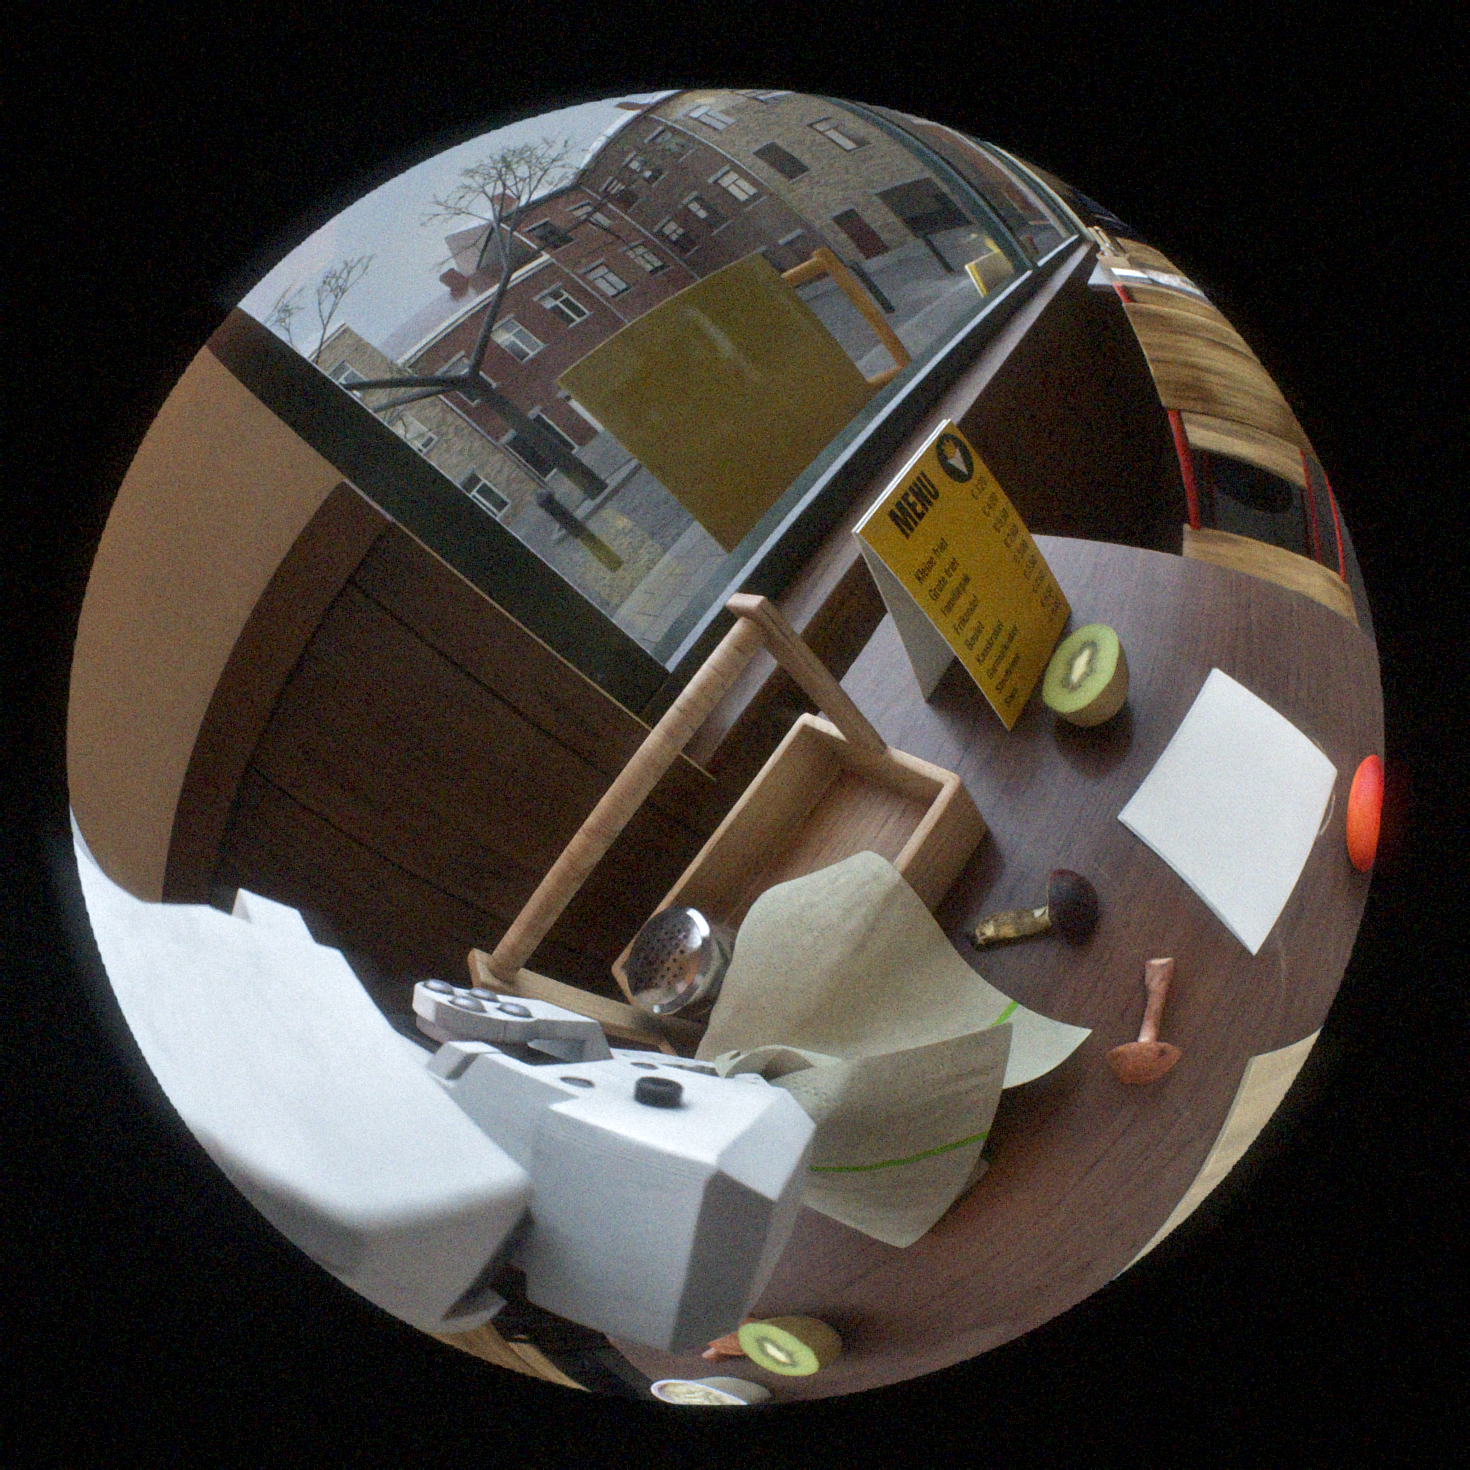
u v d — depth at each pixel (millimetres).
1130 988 158
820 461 530
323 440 240
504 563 356
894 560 227
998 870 240
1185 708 199
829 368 941
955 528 238
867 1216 128
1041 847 229
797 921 232
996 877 239
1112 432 737
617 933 420
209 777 202
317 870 272
